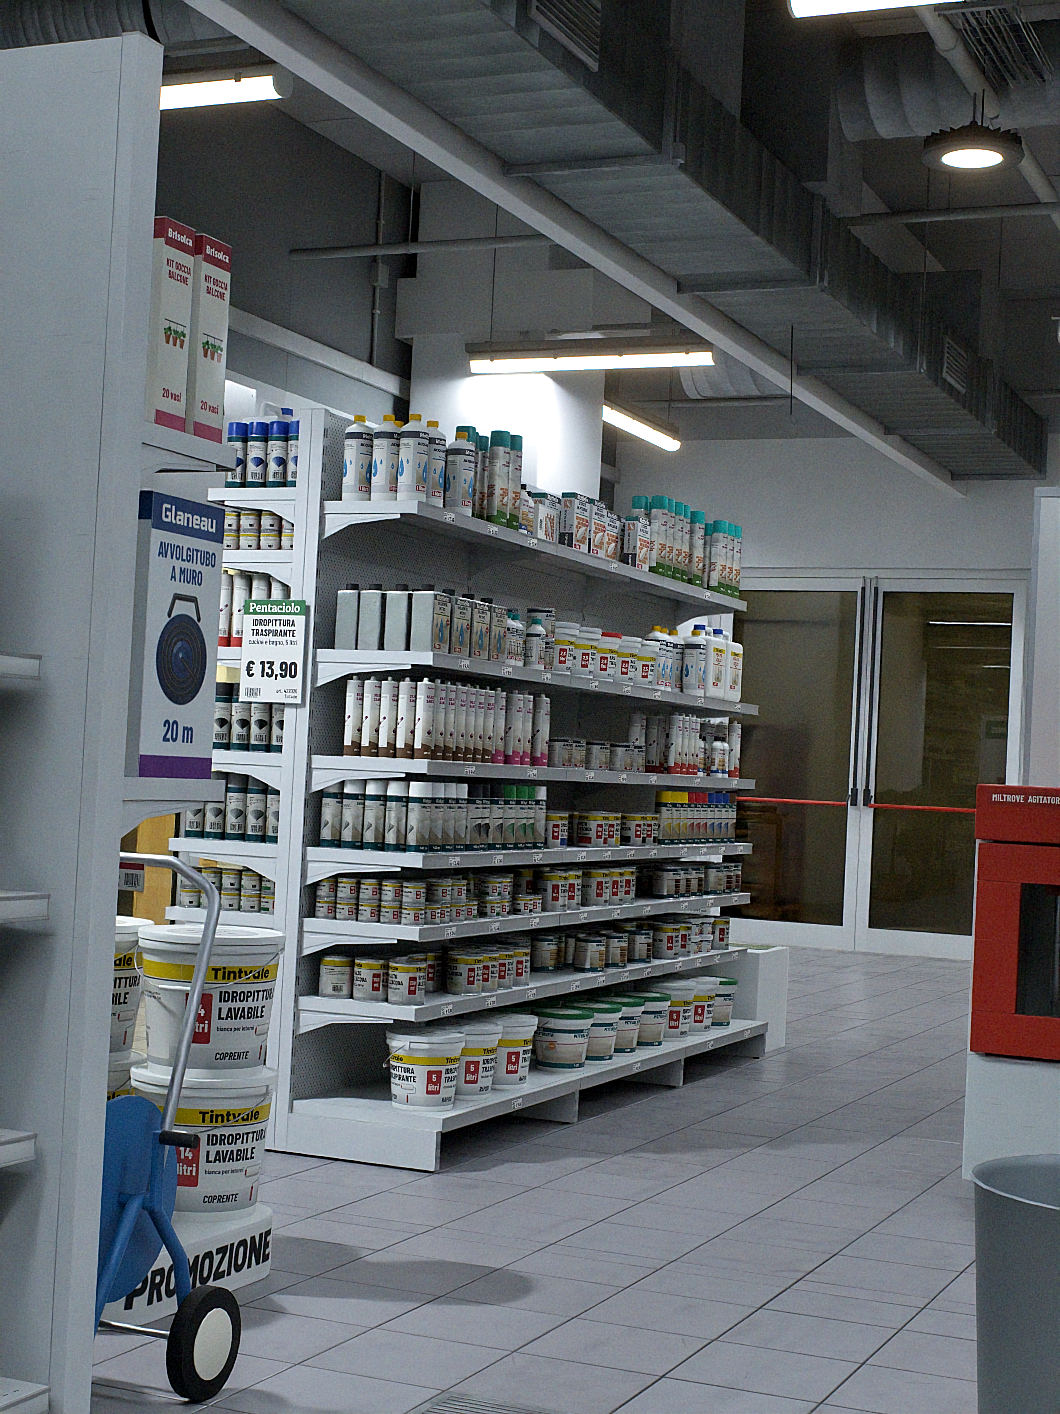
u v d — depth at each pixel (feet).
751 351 32.079
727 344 31.421
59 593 10.692
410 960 19.530
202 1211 14.480
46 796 10.668
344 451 19.736
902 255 40.399
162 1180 11.462
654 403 47.857
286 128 35.410
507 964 21.115
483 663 20.159
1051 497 20.784
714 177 24.444
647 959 24.817
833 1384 12.817
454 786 19.800
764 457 48.223
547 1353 13.195
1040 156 35.730
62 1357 10.476
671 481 49.097
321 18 19.186
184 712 11.454
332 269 37.002
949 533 46.448
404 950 21.576
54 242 10.803
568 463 39.202
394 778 21.236
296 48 19.433
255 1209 14.991
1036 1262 2.263
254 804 19.984
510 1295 14.617
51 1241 10.535
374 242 38.385
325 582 19.809
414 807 19.234
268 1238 14.793
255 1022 14.672
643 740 25.673
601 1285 15.035
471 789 20.251
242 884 19.994
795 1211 18.000
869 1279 15.623
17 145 10.924
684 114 23.450
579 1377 12.702
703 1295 14.888
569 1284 15.018
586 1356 13.170
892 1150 21.302
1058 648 20.690
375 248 34.825
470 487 20.384
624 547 24.698
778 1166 20.096
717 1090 24.885
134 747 11.090
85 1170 10.559
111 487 10.593
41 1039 10.613
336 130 36.170
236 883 20.063
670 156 22.804
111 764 10.647
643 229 25.982
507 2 19.086
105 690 10.578
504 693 20.763
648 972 24.618
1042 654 20.749
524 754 21.325
